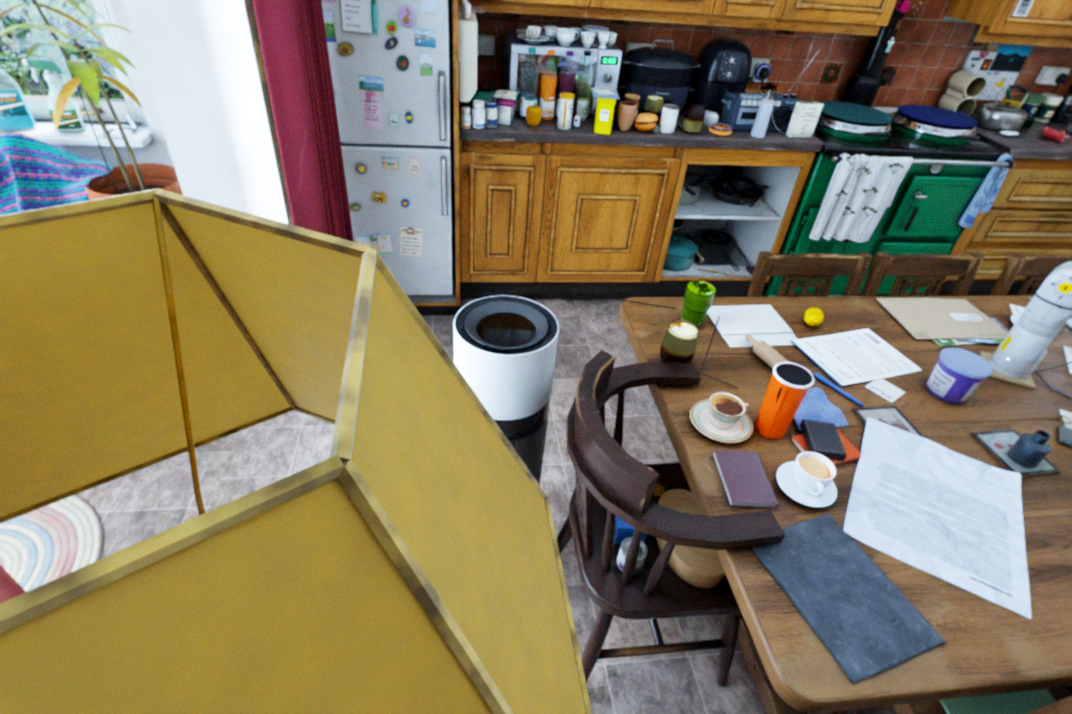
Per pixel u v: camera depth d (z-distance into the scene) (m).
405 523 0.183
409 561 0.171
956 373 1.515
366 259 0.235
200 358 0.389
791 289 1.996
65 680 0.127
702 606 1.385
